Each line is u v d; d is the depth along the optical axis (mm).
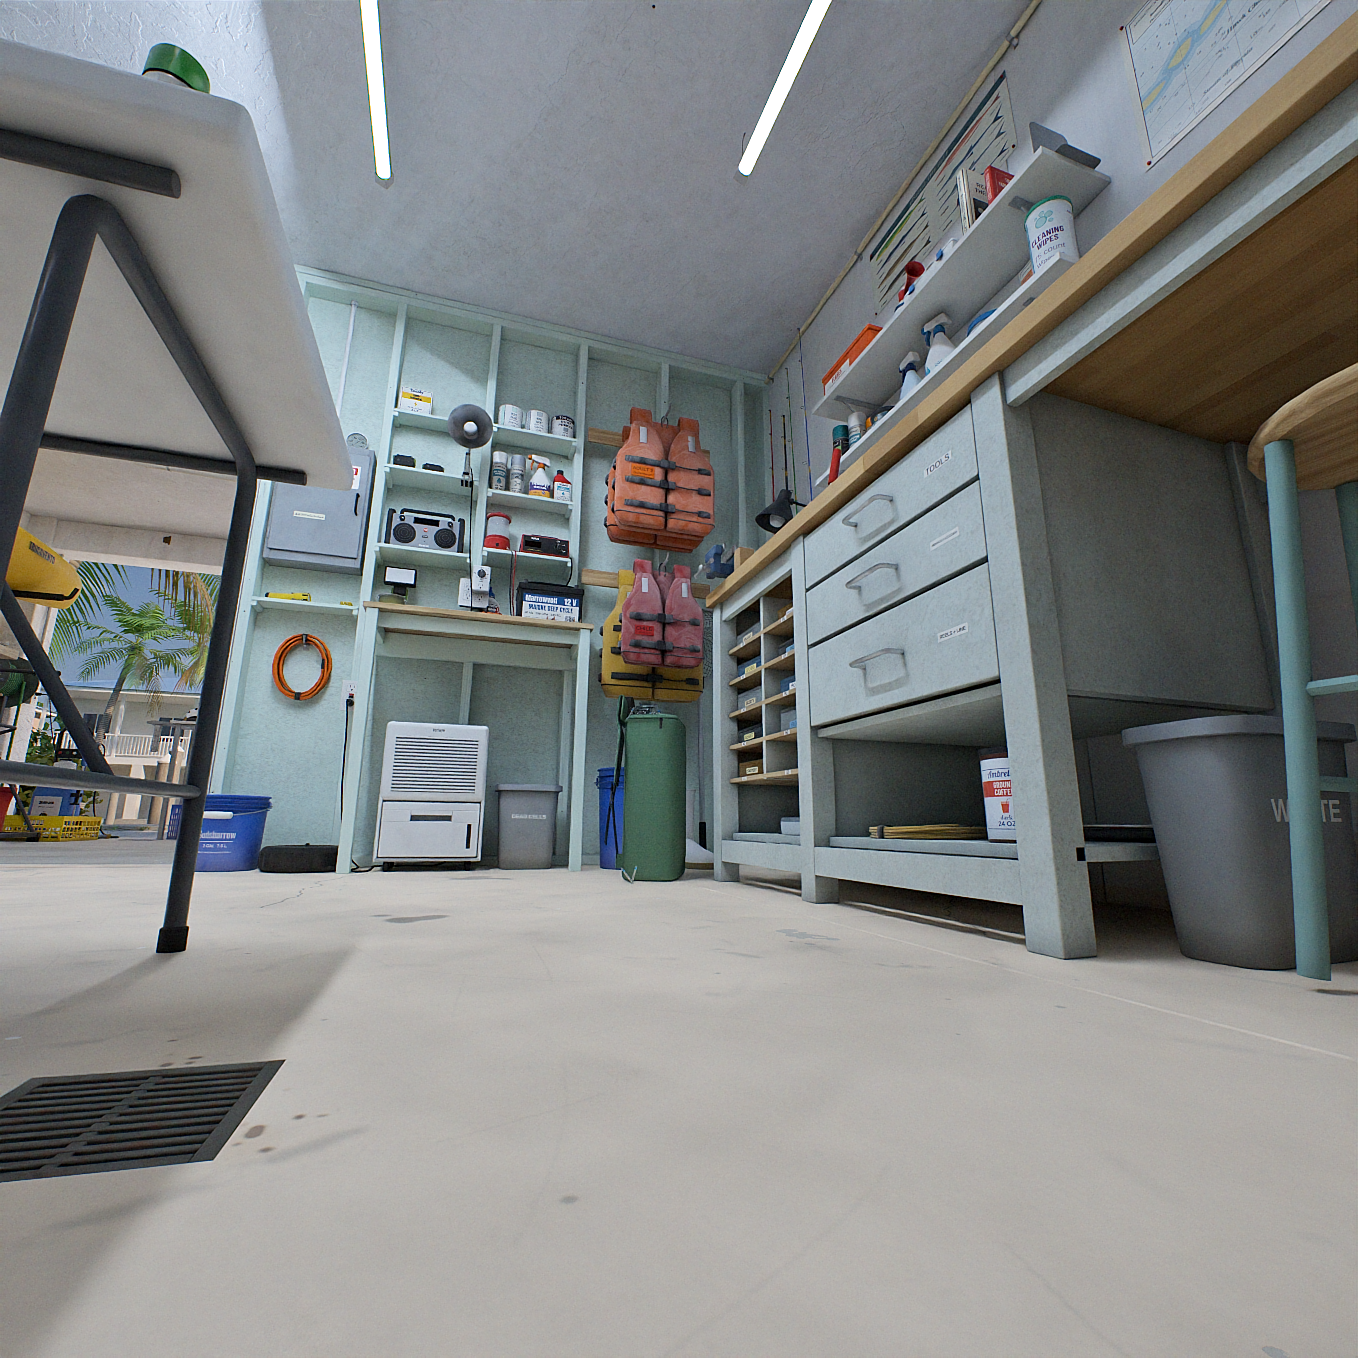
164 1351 199
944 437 1108
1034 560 939
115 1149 326
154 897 1347
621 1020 557
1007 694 933
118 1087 403
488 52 1955
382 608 2224
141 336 713
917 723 1253
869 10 1841
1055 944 825
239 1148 328
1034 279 1460
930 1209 283
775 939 956
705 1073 440
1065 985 689
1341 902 794
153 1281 230
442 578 2735
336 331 2805
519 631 2396
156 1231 258
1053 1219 274
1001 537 966
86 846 3488
